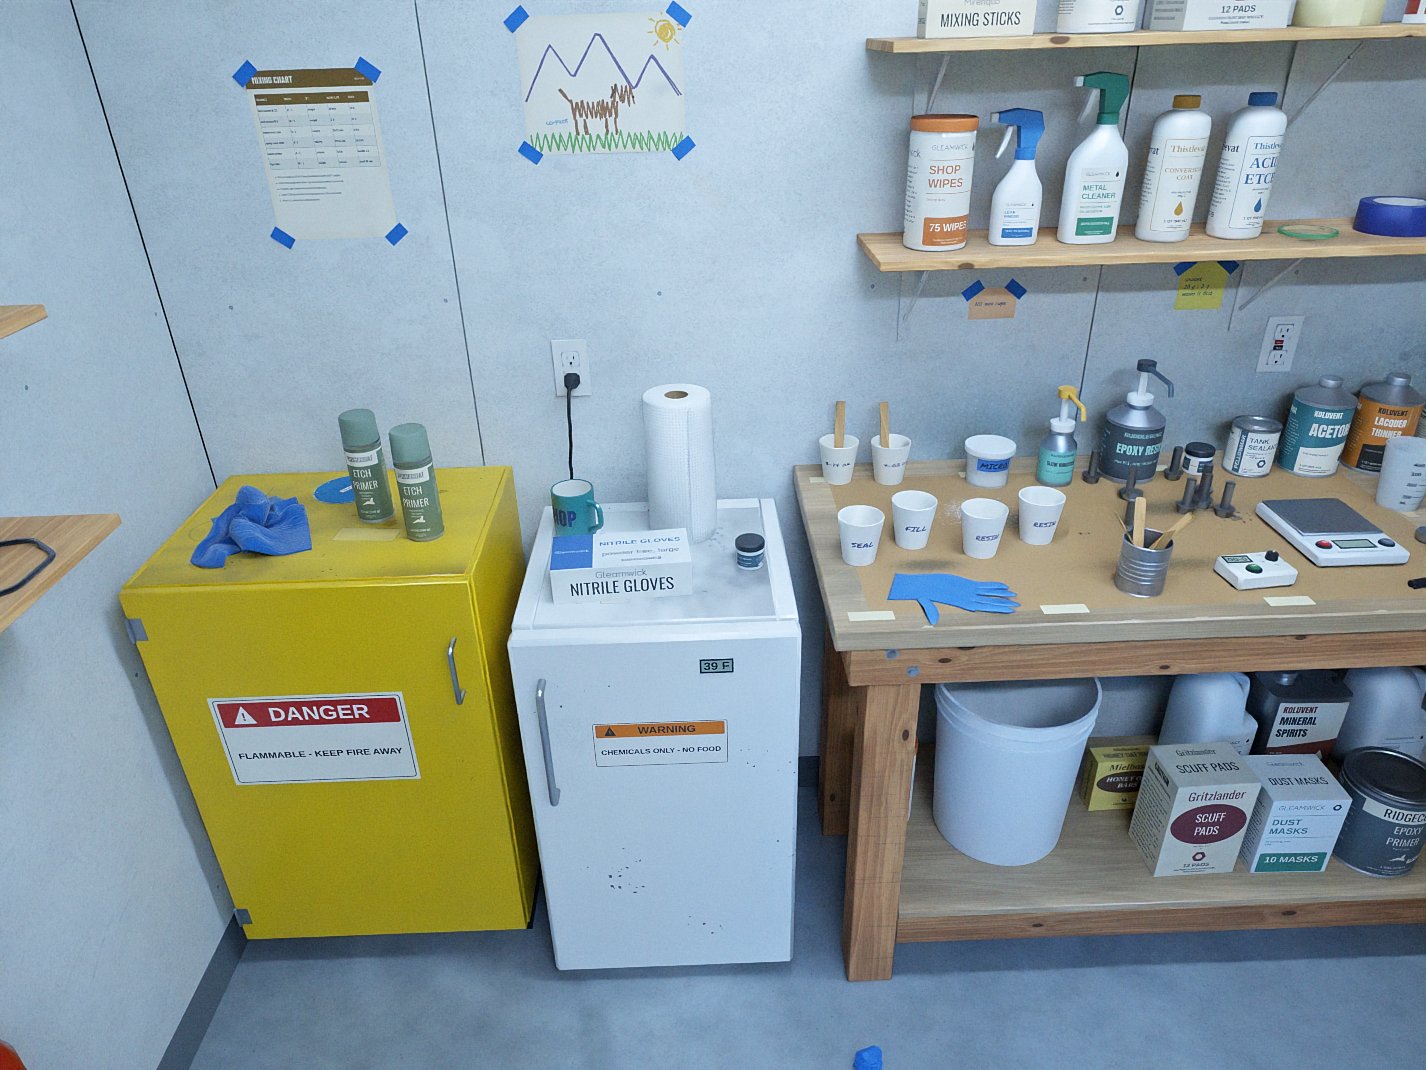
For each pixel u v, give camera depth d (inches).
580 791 67.42
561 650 61.65
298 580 62.72
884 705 63.30
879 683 60.56
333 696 66.27
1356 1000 74.01
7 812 53.96
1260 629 57.82
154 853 68.15
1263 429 72.29
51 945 57.17
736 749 65.92
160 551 66.71
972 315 73.35
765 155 67.57
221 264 70.28
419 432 63.72
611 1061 71.32
